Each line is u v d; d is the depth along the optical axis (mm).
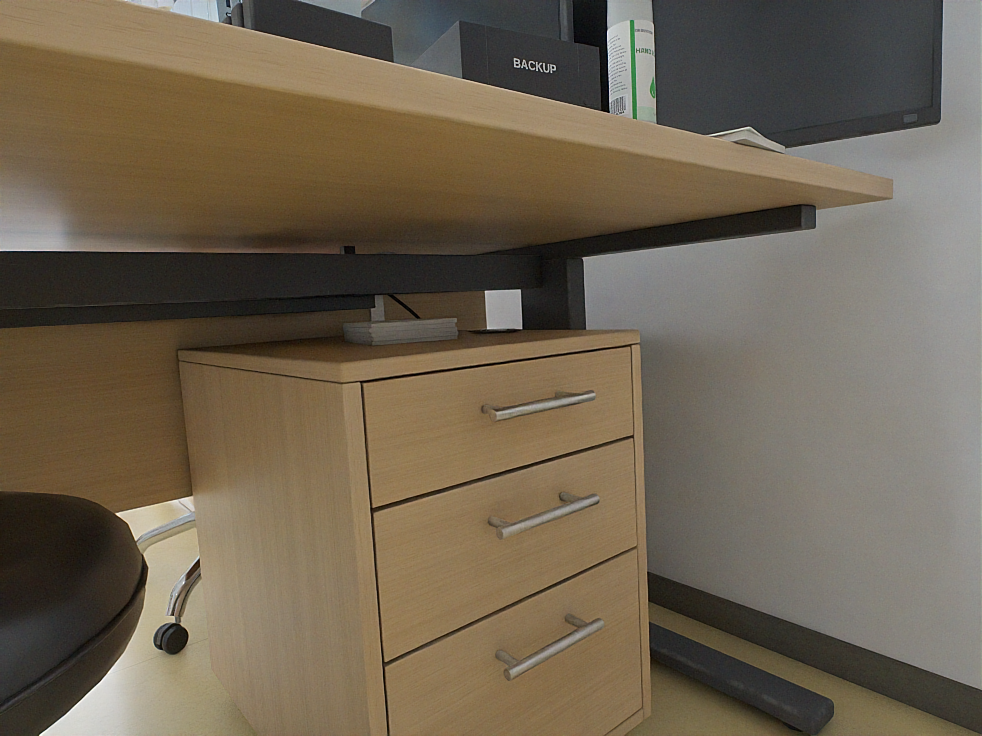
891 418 883
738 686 908
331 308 964
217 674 970
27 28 226
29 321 725
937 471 847
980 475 810
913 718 873
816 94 767
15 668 266
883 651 925
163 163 406
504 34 433
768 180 597
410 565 576
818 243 933
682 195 659
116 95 281
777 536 1032
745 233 838
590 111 419
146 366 934
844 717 883
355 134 364
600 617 756
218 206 572
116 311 780
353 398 531
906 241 846
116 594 334
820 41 759
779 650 1045
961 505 830
